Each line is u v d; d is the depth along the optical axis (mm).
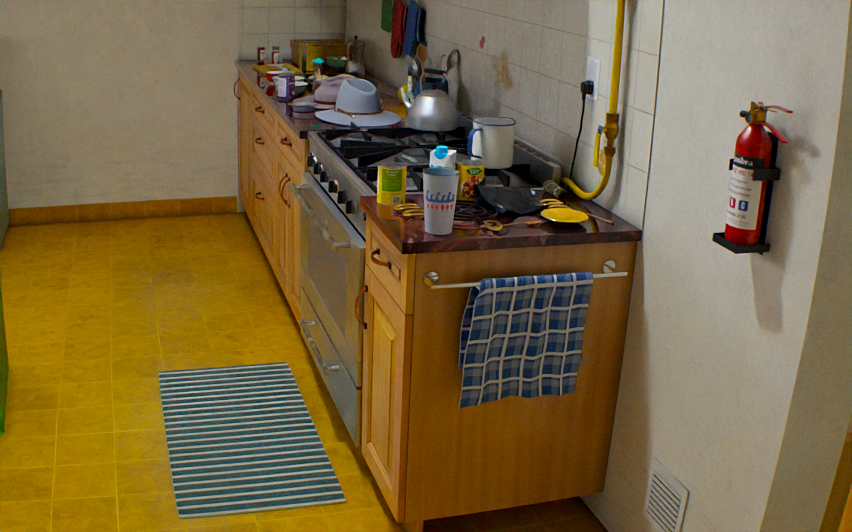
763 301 1948
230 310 4150
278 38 5312
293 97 4058
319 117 3631
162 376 3490
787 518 1991
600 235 2390
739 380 2044
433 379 2402
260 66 4937
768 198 1904
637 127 2404
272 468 2929
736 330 2049
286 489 2819
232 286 4428
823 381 1879
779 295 1893
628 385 2540
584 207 2603
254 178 4812
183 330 3917
